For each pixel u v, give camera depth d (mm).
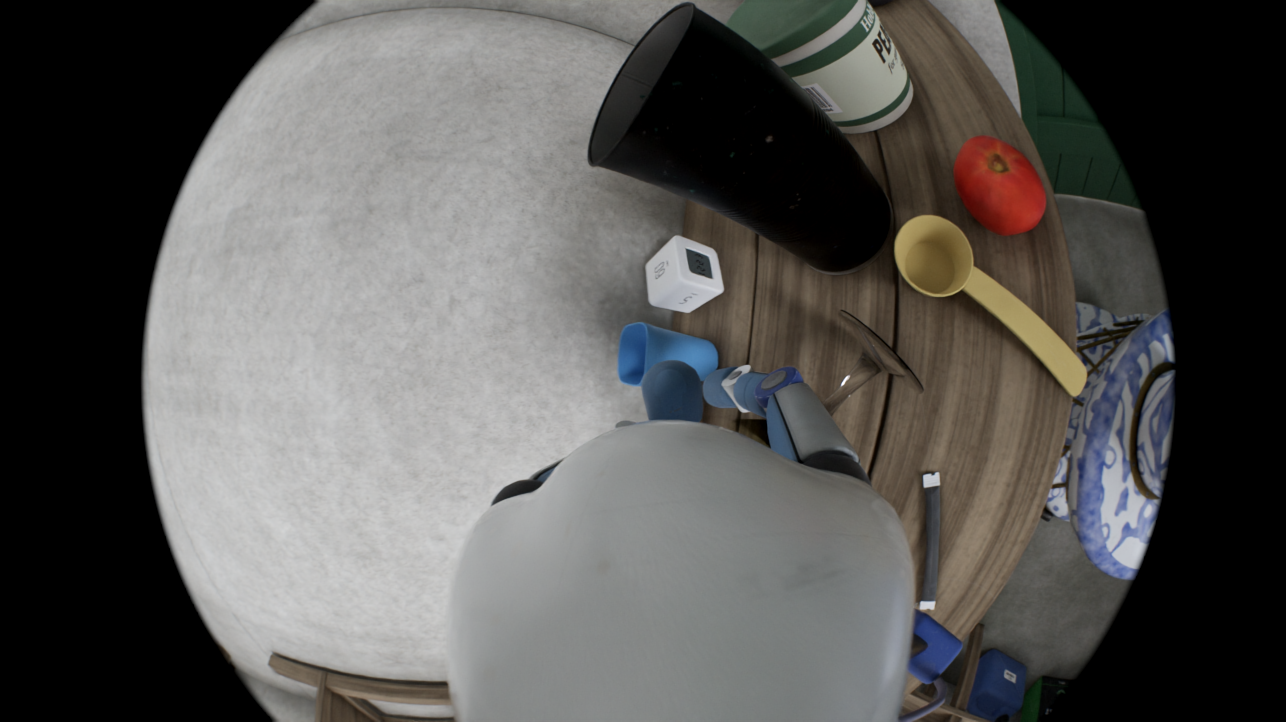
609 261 353
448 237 244
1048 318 59
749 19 93
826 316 212
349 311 193
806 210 126
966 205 83
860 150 158
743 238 289
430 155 201
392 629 219
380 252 201
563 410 354
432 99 169
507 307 298
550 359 336
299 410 161
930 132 98
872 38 55
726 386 125
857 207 126
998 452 91
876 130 148
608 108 122
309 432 171
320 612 135
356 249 182
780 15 71
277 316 127
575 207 315
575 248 327
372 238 191
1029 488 66
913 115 103
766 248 263
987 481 95
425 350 254
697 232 358
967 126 67
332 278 171
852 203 123
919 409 145
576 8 174
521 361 317
